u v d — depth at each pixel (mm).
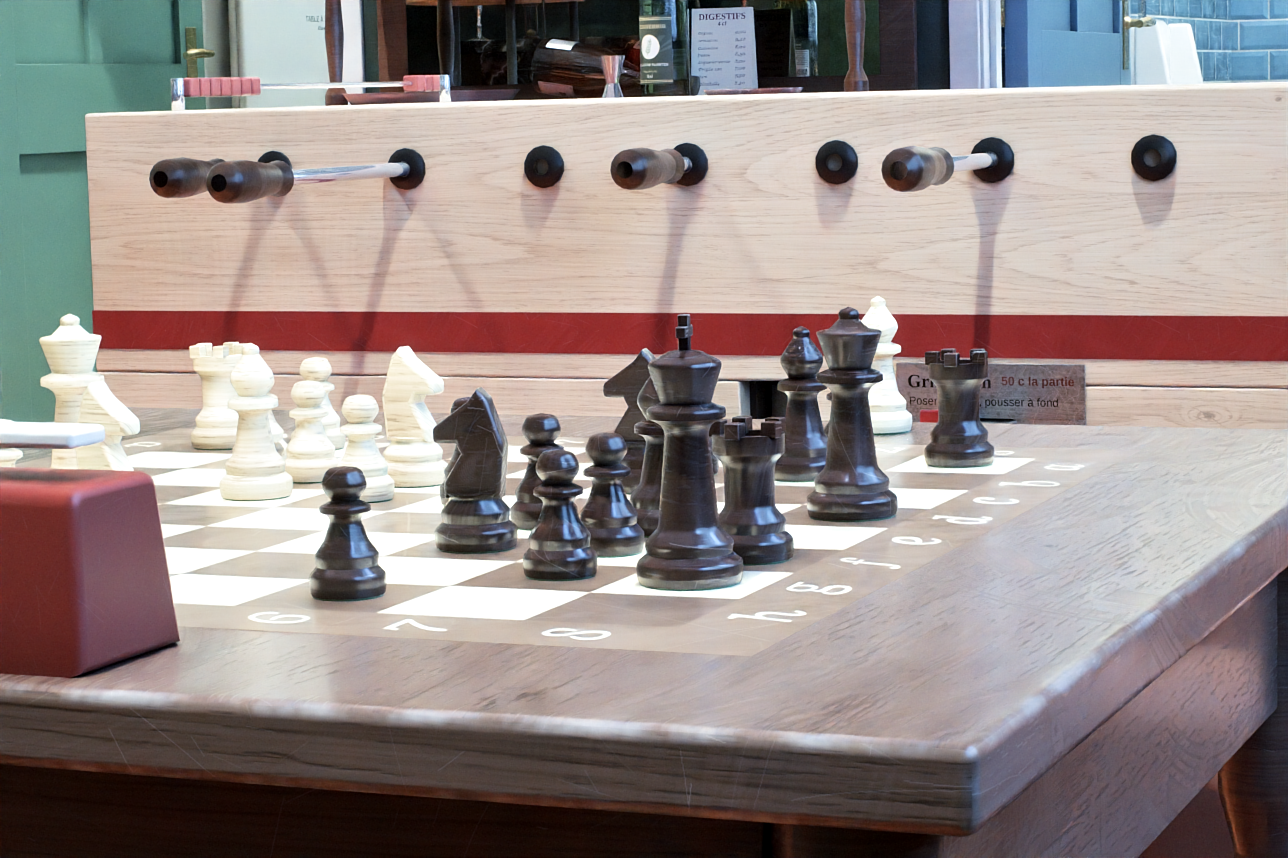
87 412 1192
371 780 847
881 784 788
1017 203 2708
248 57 6851
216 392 1481
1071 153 2683
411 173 2930
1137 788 1131
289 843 908
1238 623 1305
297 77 7066
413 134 2934
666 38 4713
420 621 981
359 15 5340
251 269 3022
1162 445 1401
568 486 1058
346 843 900
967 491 1259
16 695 892
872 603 995
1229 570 1080
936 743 784
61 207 6097
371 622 982
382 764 845
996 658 894
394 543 1154
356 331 2983
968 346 2741
